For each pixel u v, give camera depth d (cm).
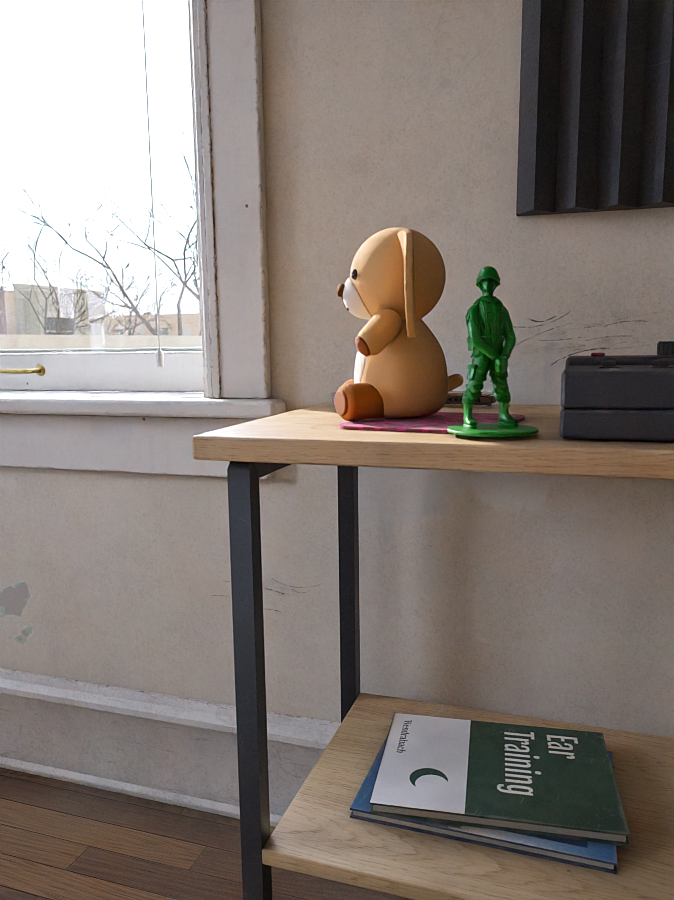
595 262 95.3
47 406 120.7
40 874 111.8
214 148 107.9
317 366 109.7
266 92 106.1
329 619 115.3
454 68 97.4
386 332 73.2
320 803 83.9
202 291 114.1
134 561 125.7
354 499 104.3
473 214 99.3
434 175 100.2
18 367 139.3
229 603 120.8
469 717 102.5
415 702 107.0
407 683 112.6
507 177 97.2
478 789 81.9
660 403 59.4
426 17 97.6
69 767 135.7
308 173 105.9
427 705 106.1
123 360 131.6
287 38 104.0
